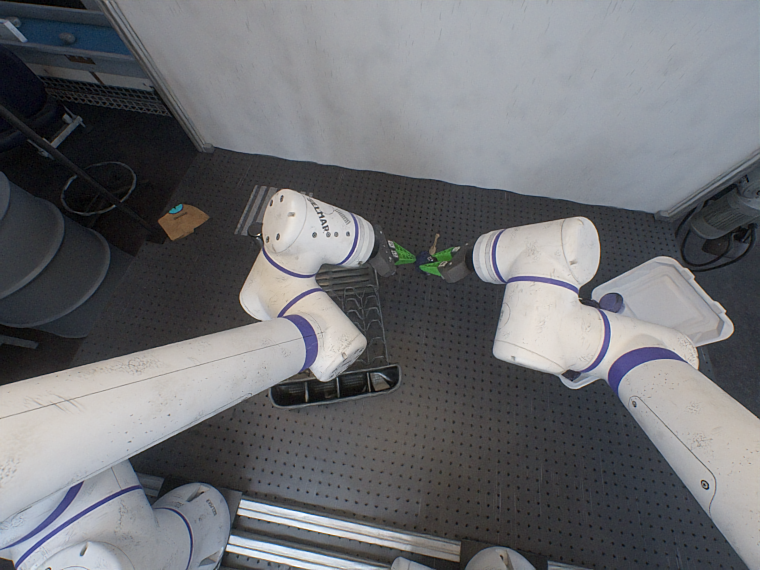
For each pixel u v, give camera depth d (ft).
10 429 0.577
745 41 2.063
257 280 1.558
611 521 2.337
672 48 2.167
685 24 2.039
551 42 2.258
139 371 0.789
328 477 2.418
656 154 2.936
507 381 2.763
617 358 1.225
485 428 2.594
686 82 2.336
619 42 2.190
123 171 7.559
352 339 1.447
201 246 3.296
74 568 1.368
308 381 2.444
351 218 1.601
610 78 2.412
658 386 1.023
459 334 2.953
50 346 5.699
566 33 2.201
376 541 2.176
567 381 2.642
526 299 1.346
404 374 2.801
